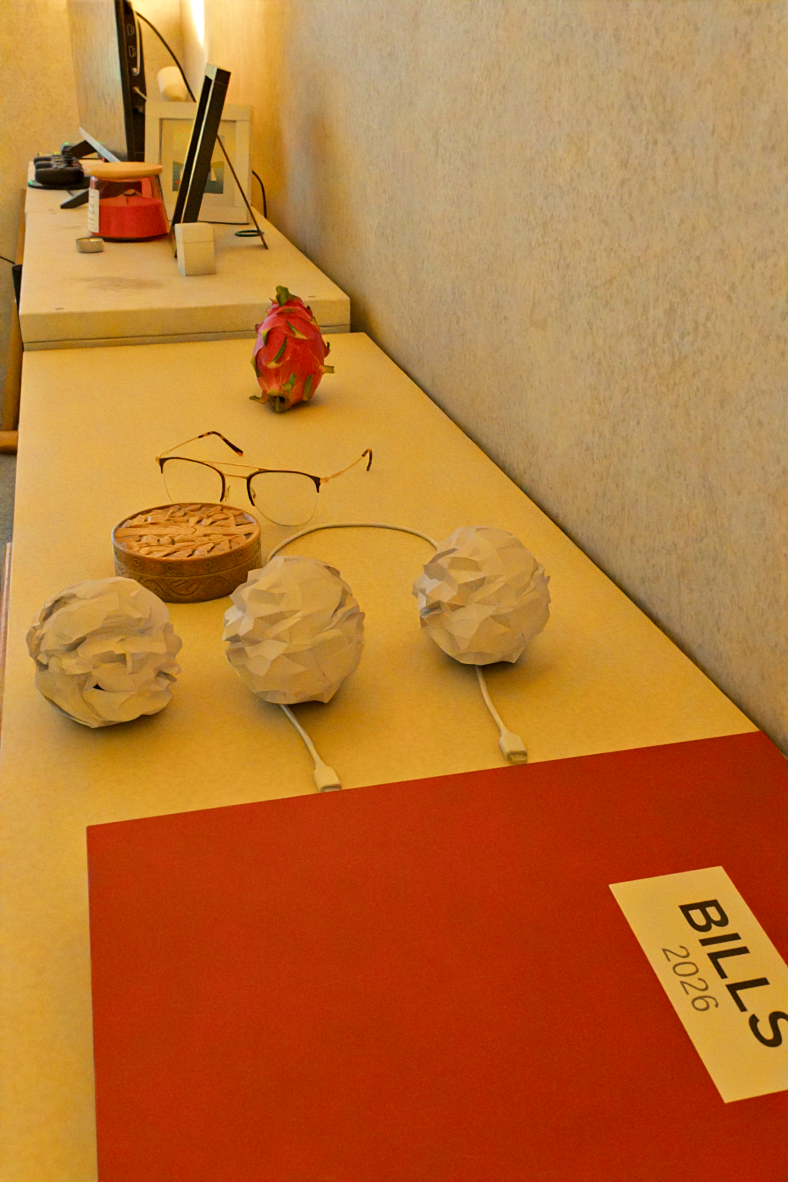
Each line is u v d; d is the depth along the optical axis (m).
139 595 0.636
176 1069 0.398
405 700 0.670
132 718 0.643
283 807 0.509
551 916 0.461
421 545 0.865
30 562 0.833
